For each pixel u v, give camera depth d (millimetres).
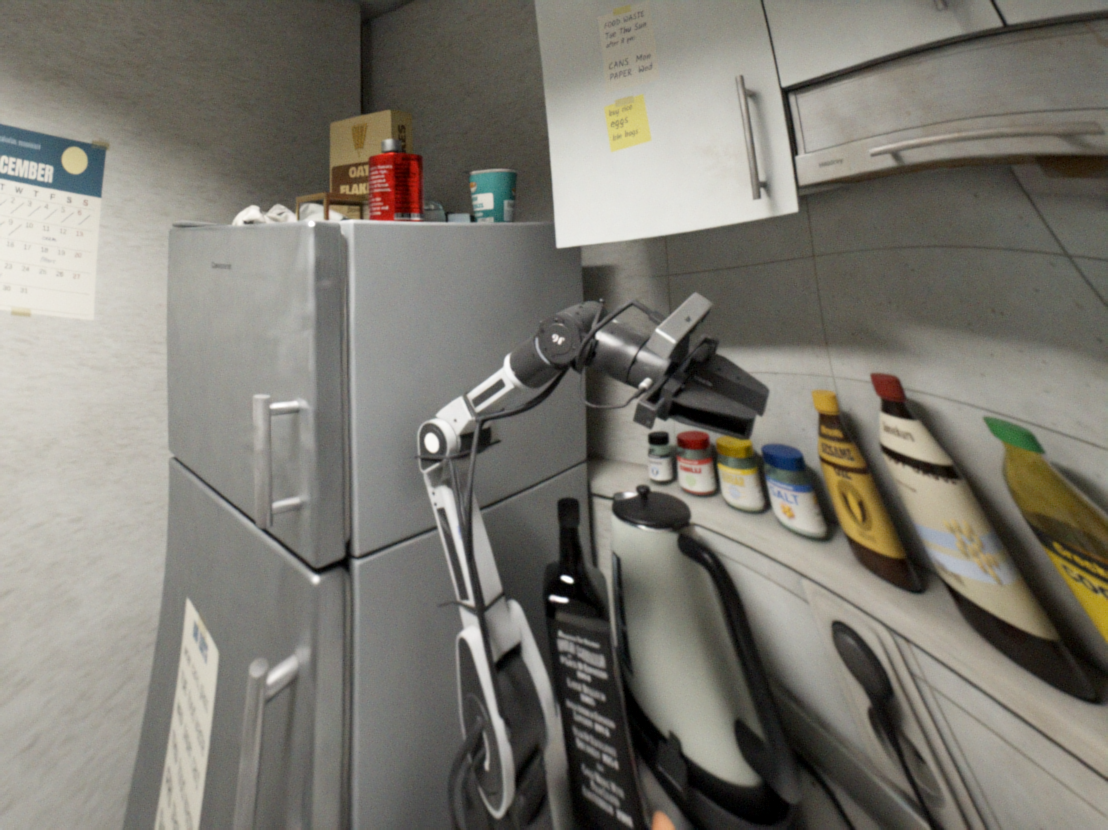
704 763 596
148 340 1214
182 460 920
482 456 795
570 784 570
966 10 554
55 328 1096
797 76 711
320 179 1653
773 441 810
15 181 1158
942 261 711
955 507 617
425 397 778
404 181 940
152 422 1138
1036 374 640
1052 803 563
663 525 681
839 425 710
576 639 597
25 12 1294
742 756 596
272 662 603
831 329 795
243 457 766
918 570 673
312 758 531
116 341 1168
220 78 1568
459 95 1680
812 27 708
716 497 803
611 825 553
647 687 633
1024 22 519
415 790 583
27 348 1042
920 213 744
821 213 865
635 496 762
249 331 831
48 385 1038
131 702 945
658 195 838
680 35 877
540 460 860
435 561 681
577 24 1041
